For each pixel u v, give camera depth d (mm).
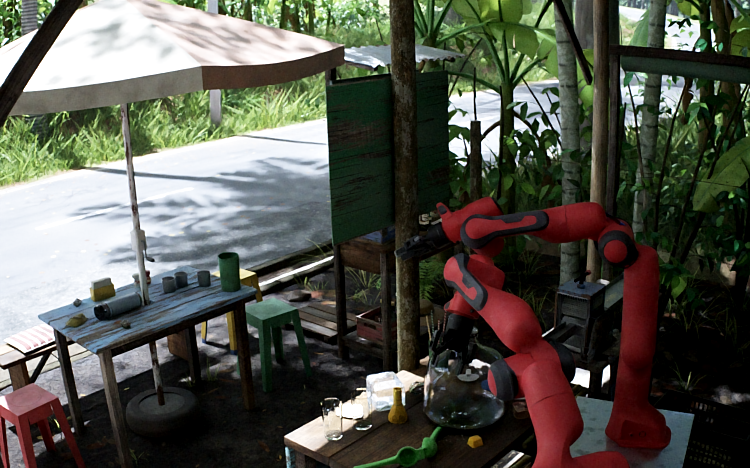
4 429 3527
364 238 4511
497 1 5264
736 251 4241
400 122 2453
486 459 2148
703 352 4536
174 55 2767
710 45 6871
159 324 3637
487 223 2205
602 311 3174
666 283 4384
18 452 3774
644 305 2158
